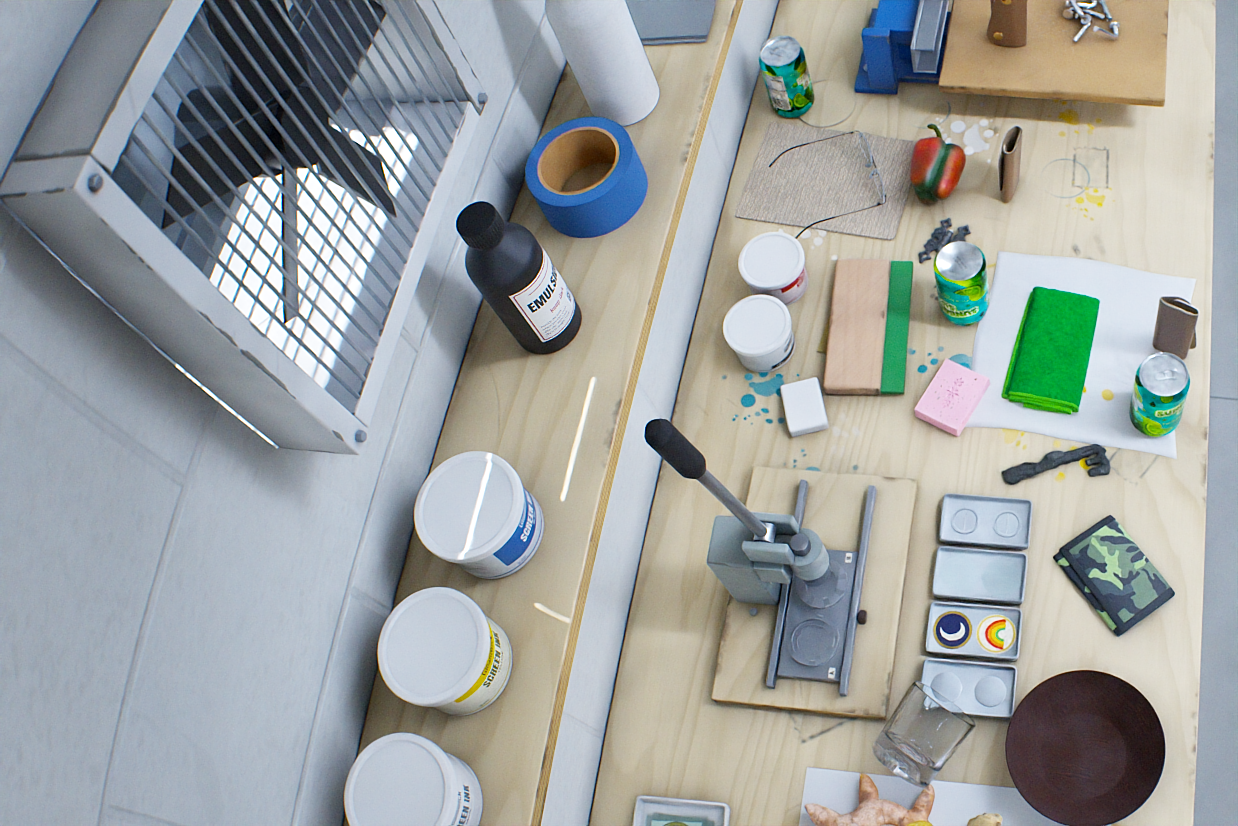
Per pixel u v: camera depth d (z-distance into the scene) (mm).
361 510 809
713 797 1297
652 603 1389
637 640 1370
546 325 907
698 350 1526
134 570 565
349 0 622
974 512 1426
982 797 1297
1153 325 1535
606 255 981
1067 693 1322
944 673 1348
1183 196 1618
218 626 646
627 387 932
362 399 695
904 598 1391
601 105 1009
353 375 699
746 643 1351
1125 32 1627
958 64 1604
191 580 619
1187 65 1715
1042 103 1686
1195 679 1350
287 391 615
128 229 466
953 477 1452
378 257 735
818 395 1476
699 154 1502
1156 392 1373
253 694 684
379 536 836
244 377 599
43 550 488
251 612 681
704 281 1577
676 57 1071
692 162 1034
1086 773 1305
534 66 1012
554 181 995
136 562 567
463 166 911
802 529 1255
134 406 558
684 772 1308
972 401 1470
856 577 1366
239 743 668
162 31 464
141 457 567
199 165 537
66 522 506
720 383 1506
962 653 1350
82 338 509
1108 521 1411
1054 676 1301
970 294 1458
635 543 1398
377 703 826
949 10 1763
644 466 1410
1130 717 1314
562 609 856
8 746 455
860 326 1511
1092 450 1456
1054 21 1636
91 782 523
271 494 698
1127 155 1647
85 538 522
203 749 630
